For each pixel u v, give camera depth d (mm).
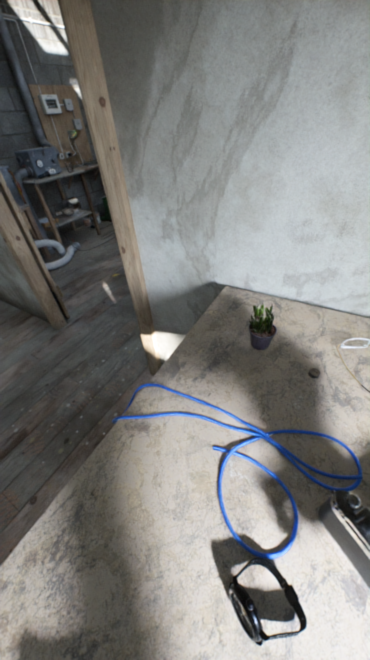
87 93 704
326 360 514
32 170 2769
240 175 652
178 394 474
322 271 689
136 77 642
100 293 2366
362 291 666
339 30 434
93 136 777
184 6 517
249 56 511
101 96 690
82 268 2799
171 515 334
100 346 1811
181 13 526
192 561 298
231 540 310
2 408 1468
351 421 414
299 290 757
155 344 1359
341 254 639
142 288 1109
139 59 615
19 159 2786
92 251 3145
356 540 263
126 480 370
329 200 585
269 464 373
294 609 262
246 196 675
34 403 1478
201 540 312
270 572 285
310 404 442
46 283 1779
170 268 982
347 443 388
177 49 565
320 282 710
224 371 511
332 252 647
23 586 292
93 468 386
